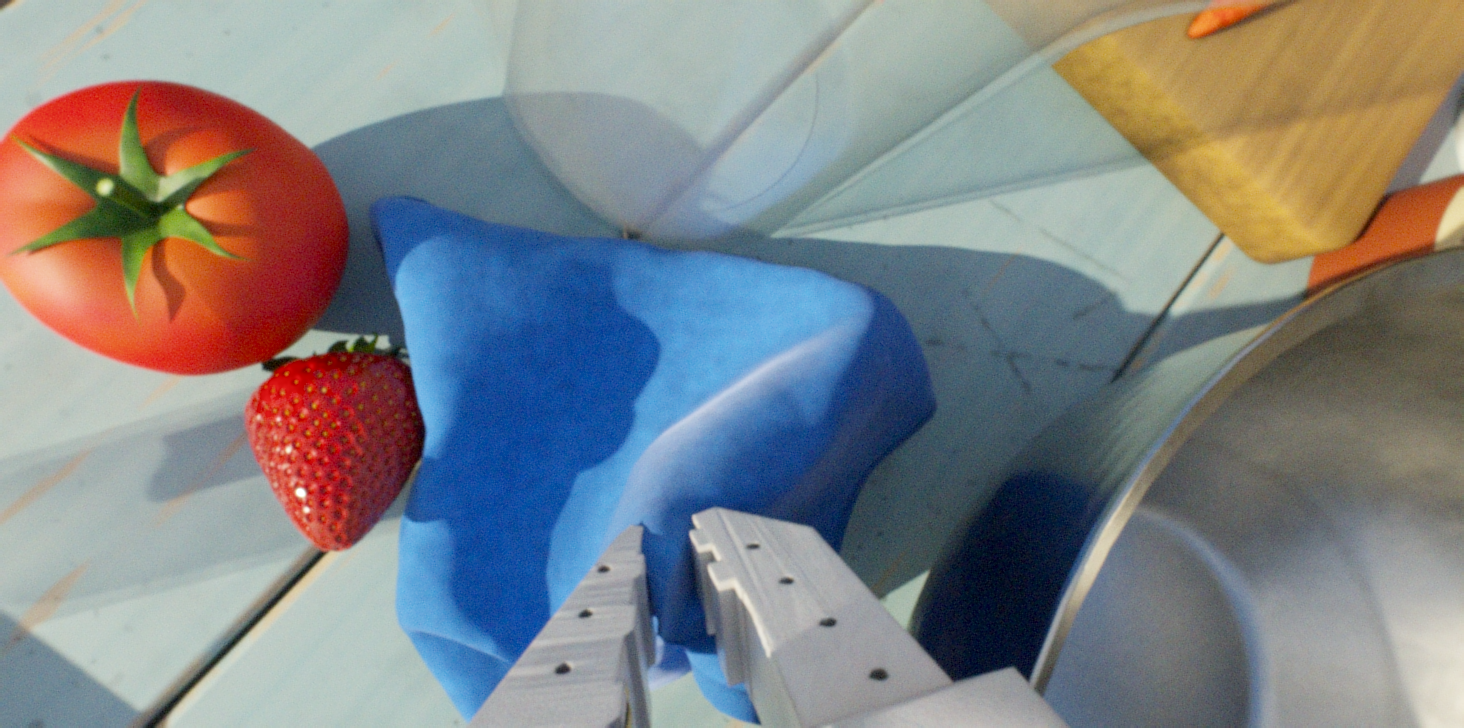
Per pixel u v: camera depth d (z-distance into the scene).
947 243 0.212
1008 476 0.143
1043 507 0.121
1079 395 0.218
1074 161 0.224
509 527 0.169
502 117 0.186
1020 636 0.106
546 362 0.164
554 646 0.084
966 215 0.214
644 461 0.139
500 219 0.184
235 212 0.131
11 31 0.163
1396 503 0.195
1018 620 0.108
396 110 0.180
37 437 0.159
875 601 0.085
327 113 0.176
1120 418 0.124
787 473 0.130
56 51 0.165
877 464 0.198
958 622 0.123
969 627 0.120
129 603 0.160
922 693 0.067
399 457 0.149
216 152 0.131
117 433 0.162
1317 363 0.170
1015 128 0.220
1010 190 0.218
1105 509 0.097
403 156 0.180
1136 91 0.211
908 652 0.076
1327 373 0.173
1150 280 0.227
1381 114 0.223
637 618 0.091
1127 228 0.226
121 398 0.163
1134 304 0.225
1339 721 0.212
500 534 0.168
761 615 0.085
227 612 0.164
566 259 0.165
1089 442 0.125
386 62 0.180
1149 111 0.214
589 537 0.175
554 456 0.173
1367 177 0.220
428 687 0.173
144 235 0.128
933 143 0.213
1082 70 0.217
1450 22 0.232
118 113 0.127
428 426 0.149
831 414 0.143
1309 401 0.183
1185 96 0.207
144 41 0.169
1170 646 0.217
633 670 0.088
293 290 0.140
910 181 0.211
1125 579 0.215
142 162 0.127
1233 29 0.213
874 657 0.076
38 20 0.164
